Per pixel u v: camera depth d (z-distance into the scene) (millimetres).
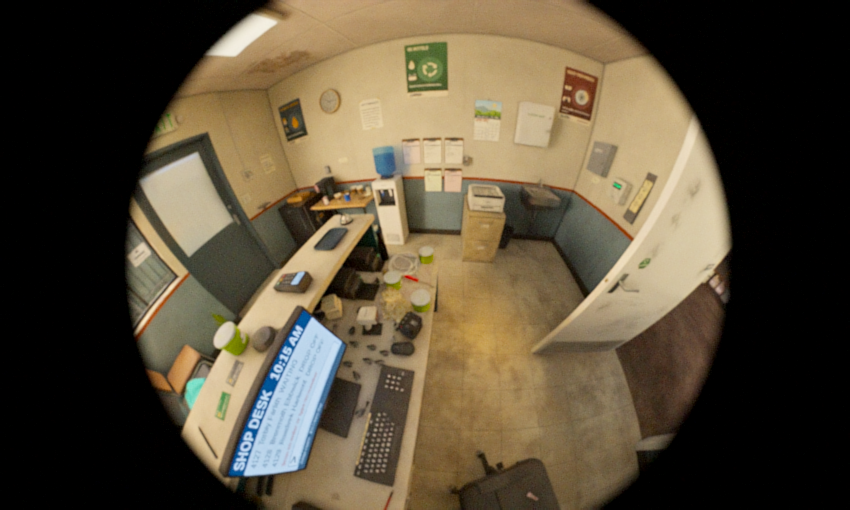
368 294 916
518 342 1361
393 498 270
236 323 1414
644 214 849
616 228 1185
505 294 1776
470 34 922
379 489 291
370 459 357
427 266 1081
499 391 1074
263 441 194
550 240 2451
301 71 1177
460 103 1452
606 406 773
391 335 747
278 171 1923
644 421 533
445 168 1989
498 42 934
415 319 710
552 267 2039
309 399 375
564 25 482
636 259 473
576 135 1390
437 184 2148
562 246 2159
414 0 493
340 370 615
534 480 376
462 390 1111
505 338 1405
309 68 1167
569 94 1112
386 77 1311
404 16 669
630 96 650
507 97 1320
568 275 1910
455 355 1330
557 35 636
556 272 1966
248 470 122
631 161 889
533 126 1370
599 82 894
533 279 1908
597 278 1442
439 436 870
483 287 1870
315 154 1971
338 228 879
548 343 1091
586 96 1057
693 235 288
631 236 1006
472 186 1884
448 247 2440
